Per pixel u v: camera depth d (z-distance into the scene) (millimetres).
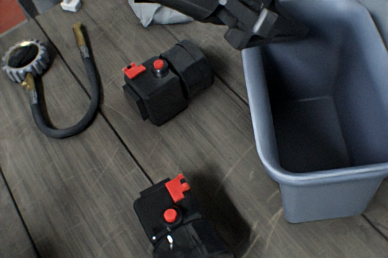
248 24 285
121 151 543
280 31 368
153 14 657
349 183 366
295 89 525
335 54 484
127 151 542
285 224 452
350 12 437
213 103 564
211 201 483
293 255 431
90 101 602
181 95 538
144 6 658
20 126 597
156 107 524
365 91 411
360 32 421
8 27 2289
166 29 669
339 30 458
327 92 531
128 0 727
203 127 544
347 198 398
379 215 440
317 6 445
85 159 545
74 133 563
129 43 660
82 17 721
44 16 743
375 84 388
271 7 349
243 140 523
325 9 445
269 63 495
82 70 642
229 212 471
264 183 485
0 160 567
